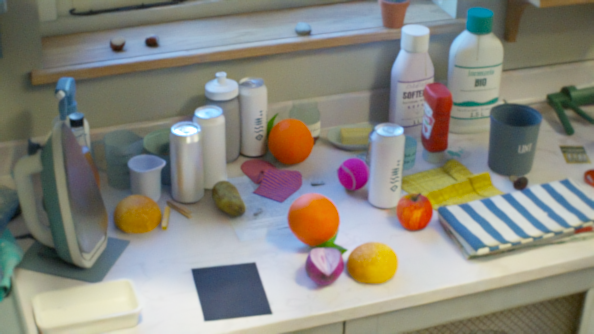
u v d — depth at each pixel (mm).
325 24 2486
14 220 2163
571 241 2128
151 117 2395
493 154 2356
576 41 2697
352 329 2002
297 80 2477
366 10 2569
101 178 2316
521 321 2303
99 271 2011
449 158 2424
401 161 2187
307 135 2342
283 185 2297
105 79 2315
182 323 1888
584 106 2673
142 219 2122
